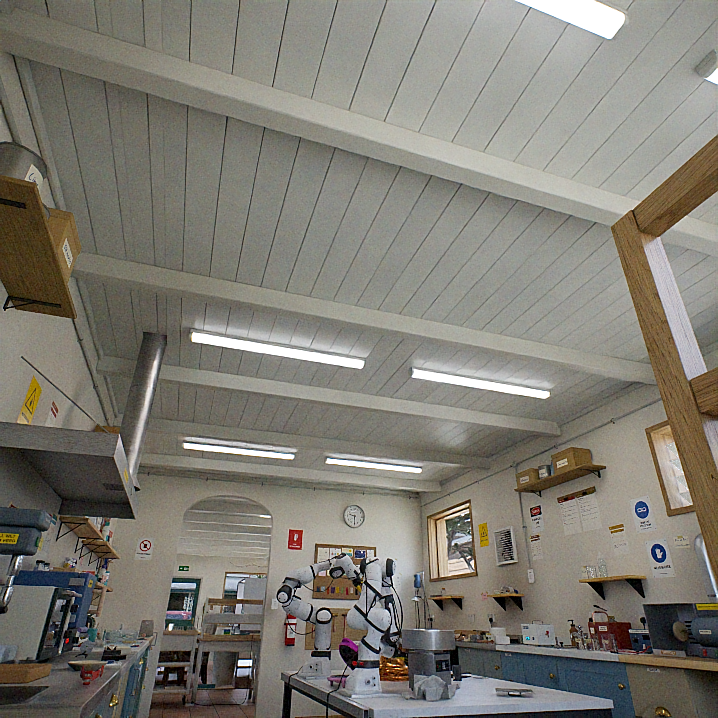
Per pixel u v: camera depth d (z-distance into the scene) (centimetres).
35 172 150.4
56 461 238.7
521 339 324.5
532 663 359.6
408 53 163.1
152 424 459.1
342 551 643.3
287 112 170.2
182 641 718.6
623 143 192.5
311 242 245.2
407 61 165.4
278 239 243.6
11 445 189.8
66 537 345.4
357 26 155.9
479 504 564.3
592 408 418.9
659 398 358.7
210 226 236.2
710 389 39.1
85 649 229.2
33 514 163.3
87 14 153.9
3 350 192.1
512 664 380.0
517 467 508.5
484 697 253.8
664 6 149.7
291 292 282.8
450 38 158.7
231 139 193.2
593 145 193.4
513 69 167.3
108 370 349.5
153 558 573.3
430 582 644.2
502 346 316.4
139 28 157.3
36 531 163.7
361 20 154.3
